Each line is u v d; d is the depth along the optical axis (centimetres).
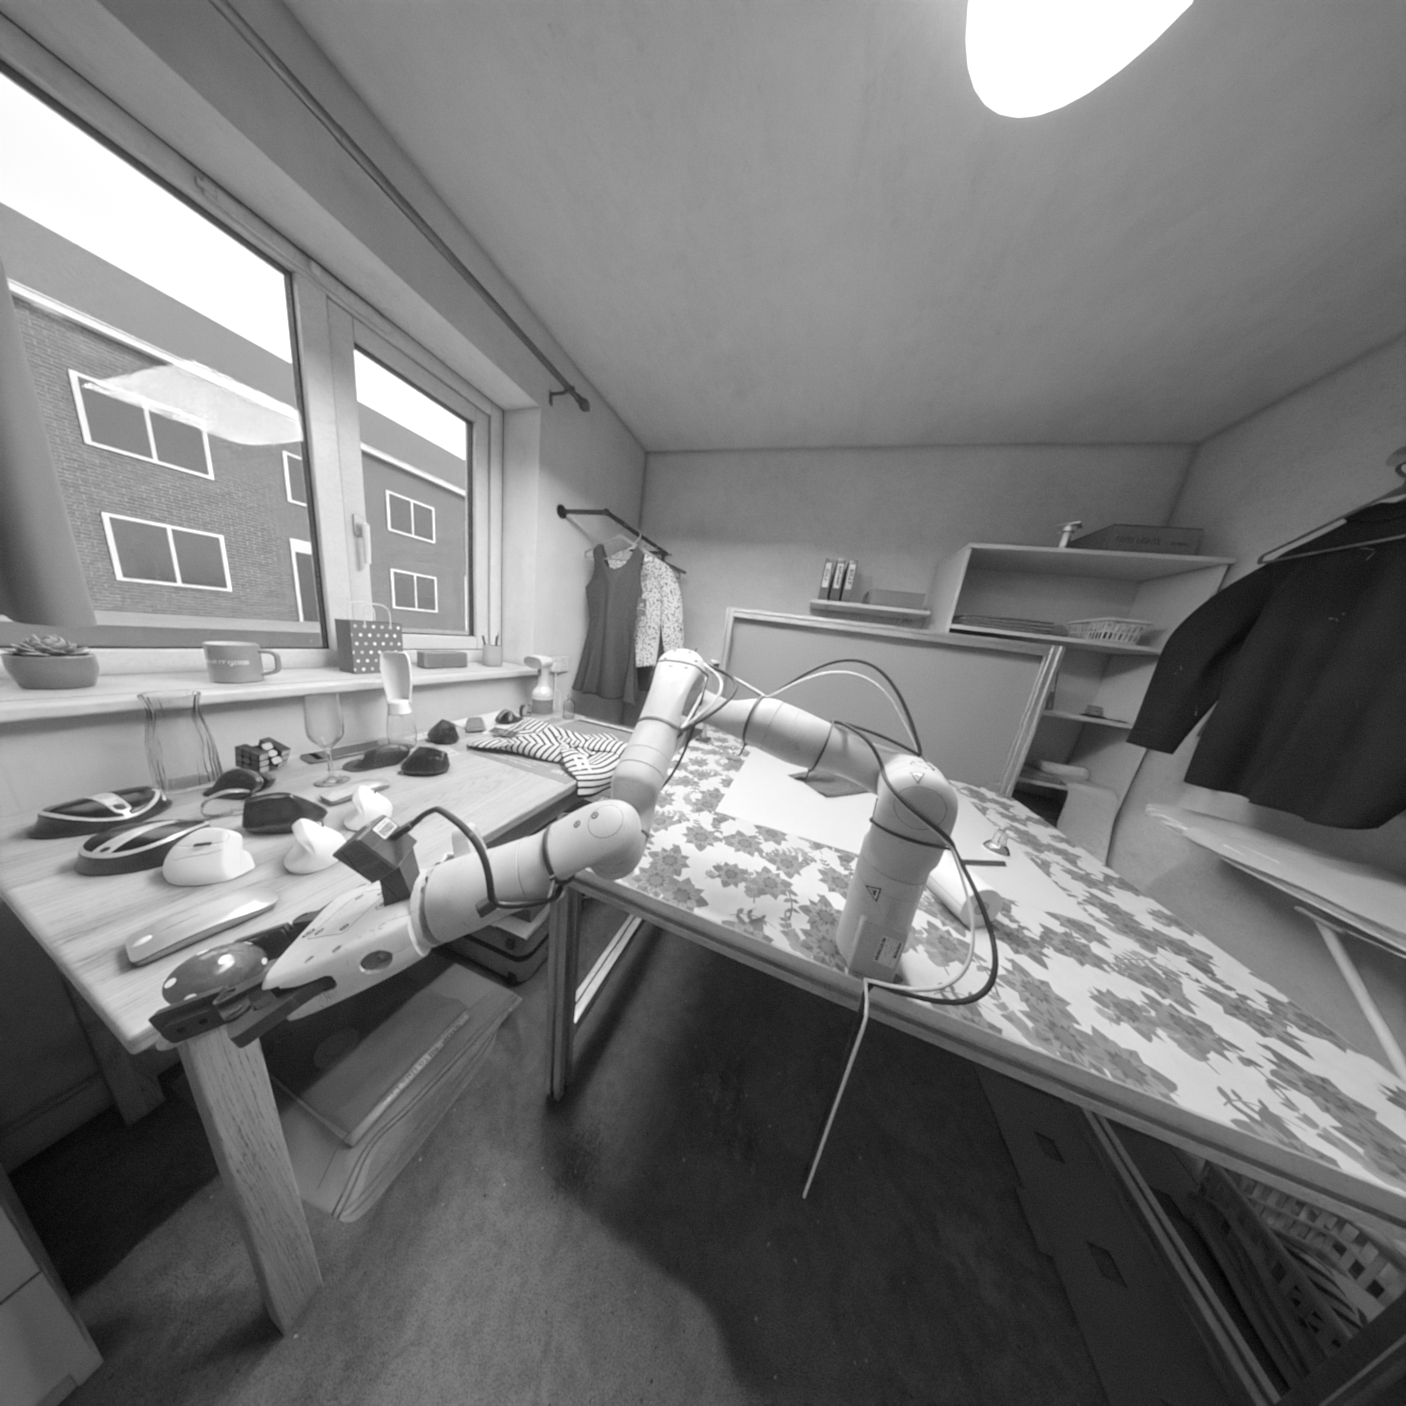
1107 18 42.5
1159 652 128.2
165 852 46.8
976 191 74.8
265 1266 44.4
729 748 137.5
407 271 87.0
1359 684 70.1
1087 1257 65.0
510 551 150.2
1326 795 69.4
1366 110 56.5
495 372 117.0
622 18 59.1
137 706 60.4
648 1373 49.6
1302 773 76.2
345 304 90.6
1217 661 97.7
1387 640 67.4
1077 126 63.6
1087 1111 72.5
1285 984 87.3
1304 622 80.1
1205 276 83.1
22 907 38.5
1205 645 98.4
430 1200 62.0
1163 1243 55.5
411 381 110.3
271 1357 46.9
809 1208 67.3
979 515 164.9
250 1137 40.6
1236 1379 44.9
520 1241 59.2
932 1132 81.1
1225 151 63.5
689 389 151.7
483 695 135.1
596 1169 68.6
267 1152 42.5
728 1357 51.6
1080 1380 53.0
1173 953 57.7
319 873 49.5
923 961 49.8
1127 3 41.2
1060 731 167.0
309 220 74.5
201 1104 37.4
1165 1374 54.0
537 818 83.6
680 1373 49.9
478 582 145.2
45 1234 52.8
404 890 28.8
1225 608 95.9
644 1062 87.5
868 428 160.3
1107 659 156.4
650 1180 68.2
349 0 60.7
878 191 77.4
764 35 58.9
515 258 104.0
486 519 142.9
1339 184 65.0
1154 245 78.9
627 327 123.8
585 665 176.5
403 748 85.7
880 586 184.1
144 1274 51.1
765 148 73.1
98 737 59.4
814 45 59.2
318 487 93.0
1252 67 54.5
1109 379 115.4
